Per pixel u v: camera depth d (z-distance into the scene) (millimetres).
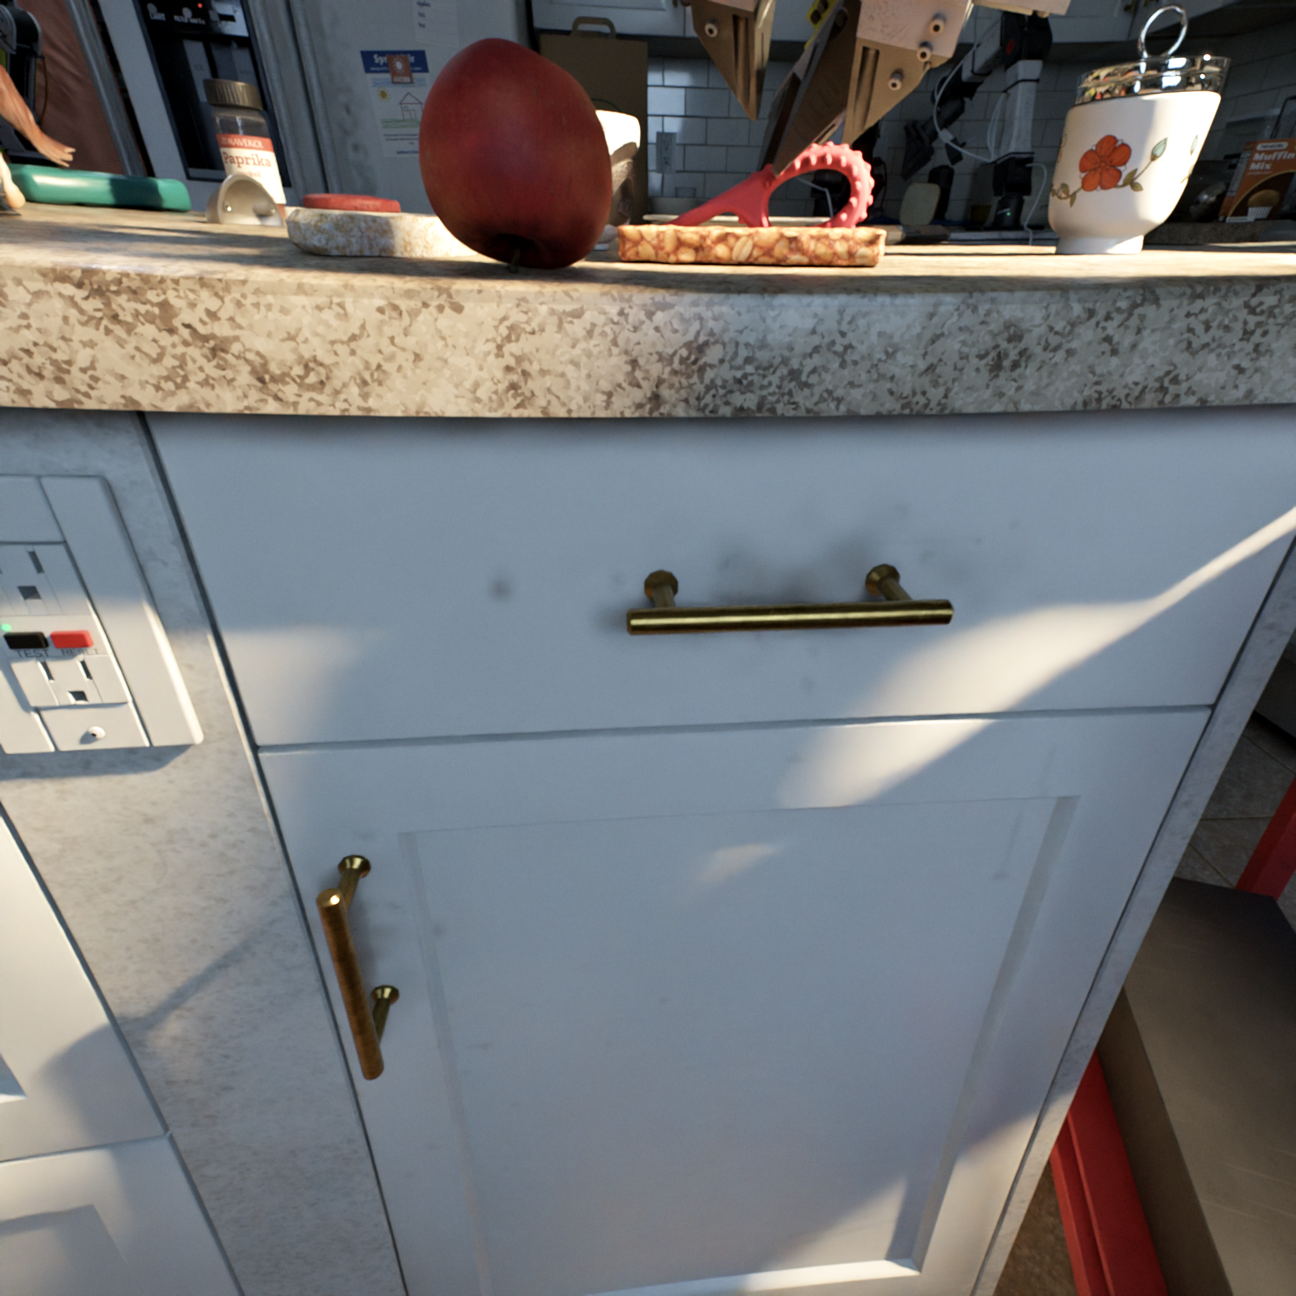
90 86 2347
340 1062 438
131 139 2391
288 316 223
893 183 2779
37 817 335
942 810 401
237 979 396
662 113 2608
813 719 354
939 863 421
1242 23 2254
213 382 230
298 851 360
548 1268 591
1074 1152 752
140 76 1841
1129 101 390
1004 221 1980
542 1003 445
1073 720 369
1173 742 382
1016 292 242
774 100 480
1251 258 359
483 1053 461
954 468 298
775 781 369
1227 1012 759
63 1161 449
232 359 227
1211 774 395
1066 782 388
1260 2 2047
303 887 371
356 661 314
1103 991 478
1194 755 389
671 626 278
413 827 360
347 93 1882
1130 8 2358
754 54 365
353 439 270
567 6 2207
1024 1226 816
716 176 2709
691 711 343
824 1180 573
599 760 352
